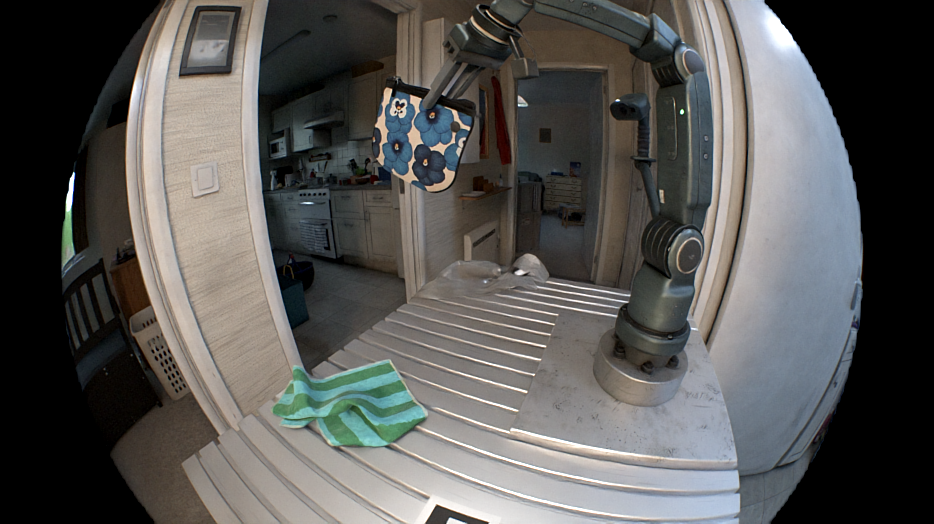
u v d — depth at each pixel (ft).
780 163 1.276
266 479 0.742
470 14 5.447
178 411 3.256
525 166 20.480
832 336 1.111
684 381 1.139
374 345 1.689
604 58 6.279
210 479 0.637
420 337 1.744
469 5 5.311
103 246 3.469
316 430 1.044
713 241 1.903
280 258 11.550
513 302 2.151
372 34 6.745
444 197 5.877
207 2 1.049
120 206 3.948
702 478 0.654
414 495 0.828
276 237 12.190
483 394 1.294
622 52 5.972
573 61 6.696
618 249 8.018
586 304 2.080
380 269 10.029
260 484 0.711
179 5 0.725
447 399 1.265
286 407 1.096
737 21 0.954
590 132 9.511
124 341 2.536
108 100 2.169
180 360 1.915
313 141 10.438
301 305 6.628
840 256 0.963
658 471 0.764
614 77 6.343
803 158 1.091
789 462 1.441
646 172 1.849
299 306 6.572
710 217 1.890
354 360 1.512
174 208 1.594
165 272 1.555
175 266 1.639
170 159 1.454
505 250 9.637
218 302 2.114
